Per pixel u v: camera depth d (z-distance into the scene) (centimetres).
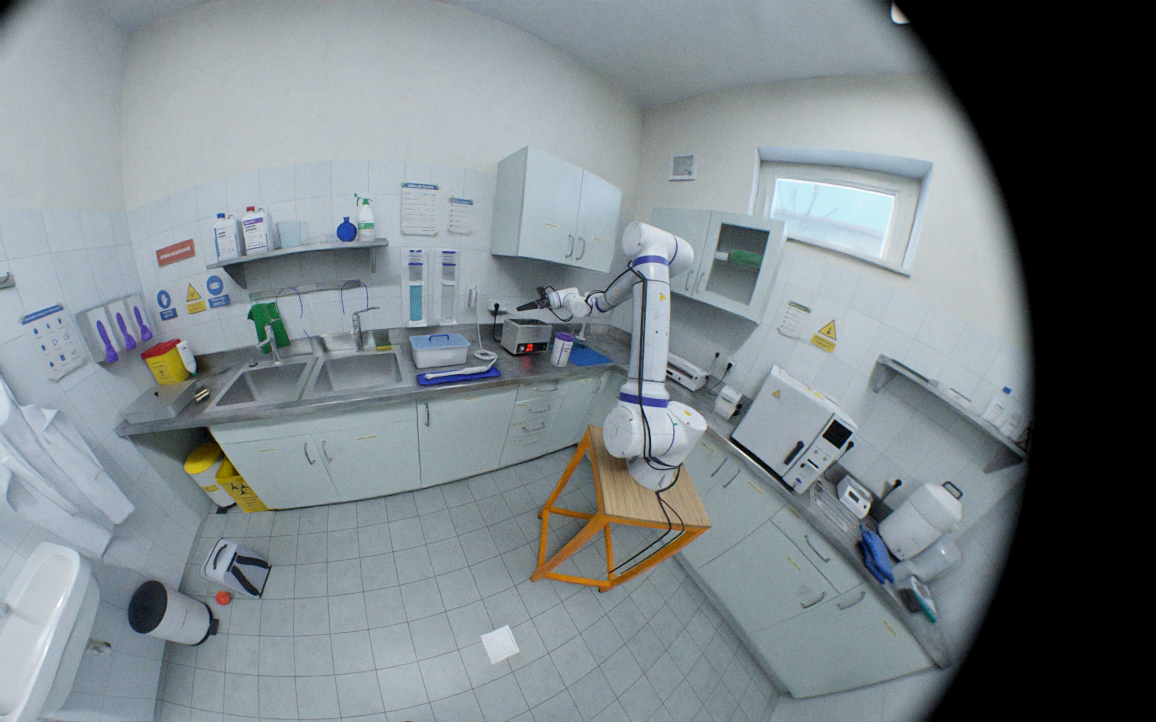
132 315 59.1
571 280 163.2
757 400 55.3
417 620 81.4
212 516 103.9
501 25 47.5
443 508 140.3
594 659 58.1
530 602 88.9
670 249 46.6
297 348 125.1
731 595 49.3
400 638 73.0
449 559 111.1
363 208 90.2
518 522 131.8
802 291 45.0
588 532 62.9
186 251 72.2
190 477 98.7
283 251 81.9
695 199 91.3
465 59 61.7
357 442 106.1
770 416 49.3
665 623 62.3
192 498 95.2
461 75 68.0
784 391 43.1
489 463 150.1
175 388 73.7
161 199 51.2
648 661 48.8
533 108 86.0
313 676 49.7
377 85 63.1
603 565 101.2
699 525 45.8
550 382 127.5
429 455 126.7
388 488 131.8
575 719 35.7
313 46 38.5
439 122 83.6
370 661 61.5
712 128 53.1
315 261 106.4
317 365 114.3
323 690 45.4
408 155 90.9
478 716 42.8
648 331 51.8
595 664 55.9
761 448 52.5
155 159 37.6
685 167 85.7
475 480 161.0
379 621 78.9
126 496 48.6
